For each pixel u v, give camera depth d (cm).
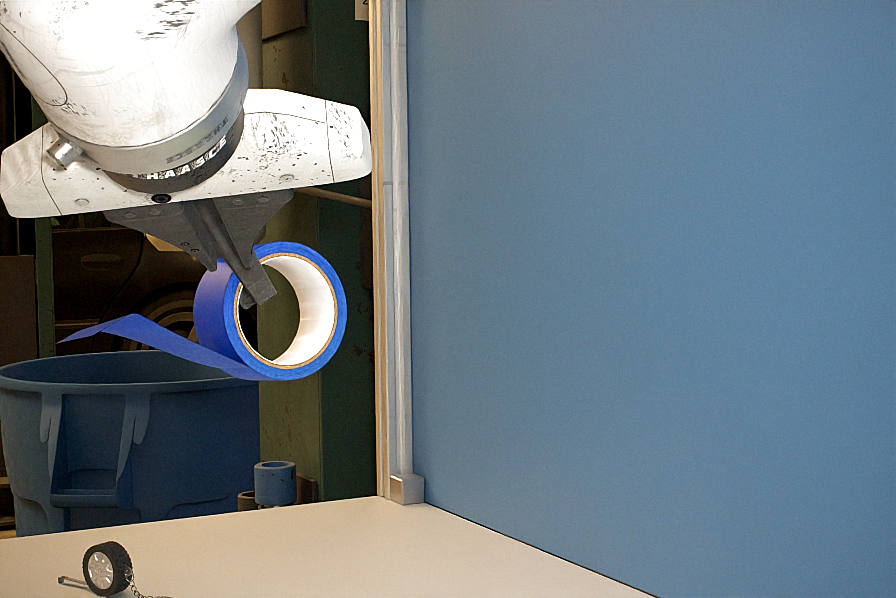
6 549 122.9
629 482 108.1
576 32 112.0
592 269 111.5
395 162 141.1
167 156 48.9
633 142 105.6
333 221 196.0
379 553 120.2
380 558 118.5
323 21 193.5
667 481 103.6
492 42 124.5
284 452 210.4
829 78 86.3
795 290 90.0
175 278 676.8
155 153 48.5
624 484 108.7
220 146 52.0
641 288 105.5
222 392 257.1
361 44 196.5
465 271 131.1
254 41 194.9
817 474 88.9
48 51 42.3
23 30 42.0
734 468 96.4
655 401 104.5
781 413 91.7
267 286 69.8
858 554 85.8
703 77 97.6
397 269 141.8
